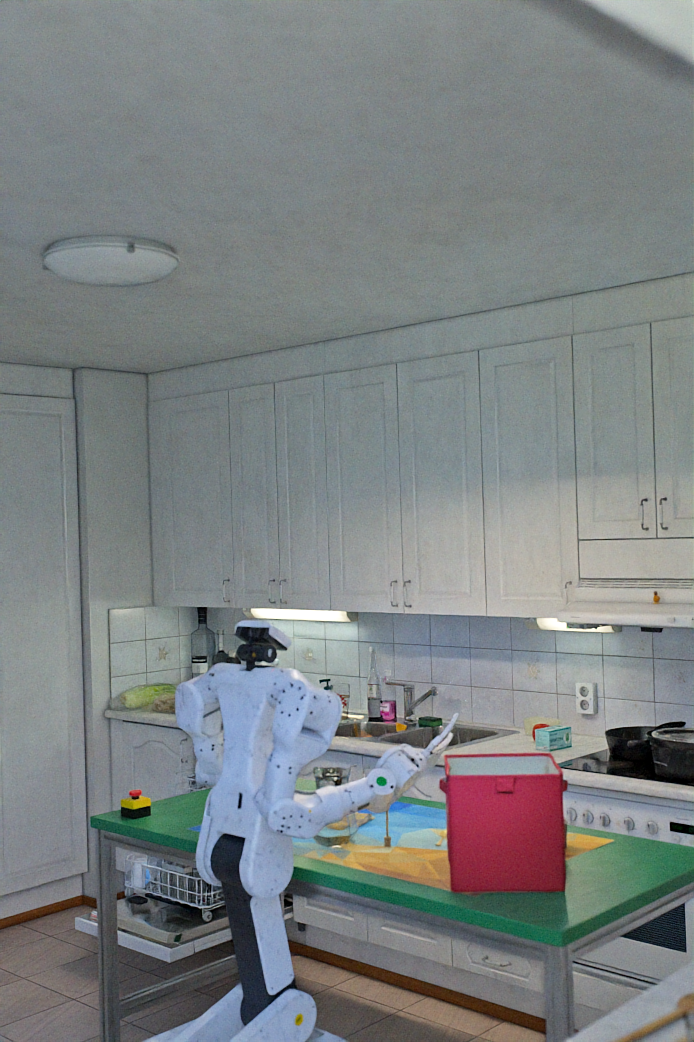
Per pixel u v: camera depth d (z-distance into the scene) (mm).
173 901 4712
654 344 3890
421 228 3146
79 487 5513
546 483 4183
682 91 2216
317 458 4954
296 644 5529
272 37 1916
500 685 4736
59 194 2744
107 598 5546
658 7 815
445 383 4484
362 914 4455
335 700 2954
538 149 2522
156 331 4590
